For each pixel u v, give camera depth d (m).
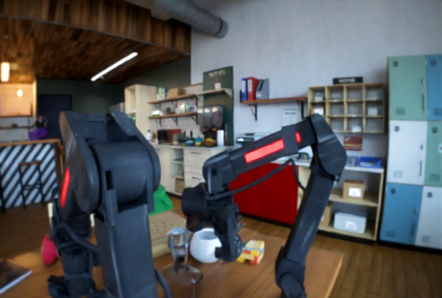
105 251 0.211
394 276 1.580
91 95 5.936
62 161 3.560
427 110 1.703
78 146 0.188
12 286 0.489
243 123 3.739
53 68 4.199
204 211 0.497
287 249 0.476
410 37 2.063
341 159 0.416
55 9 2.337
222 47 3.886
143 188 0.229
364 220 2.213
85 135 0.206
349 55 2.582
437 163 1.671
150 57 4.397
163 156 4.235
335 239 2.408
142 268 0.227
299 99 2.798
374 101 2.324
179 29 4.114
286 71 3.175
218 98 4.012
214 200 0.506
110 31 3.034
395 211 1.964
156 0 2.599
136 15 3.357
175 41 4.066
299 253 0.467
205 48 4.145
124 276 0.208
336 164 0.419
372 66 2.413
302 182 2.723
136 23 3.377
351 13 2.483
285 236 2.597
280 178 2.772
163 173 4.280
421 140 1.764
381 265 1.776
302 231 0.460
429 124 1.701
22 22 2.104
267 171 2.884
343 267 1.859
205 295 0.588
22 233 2.293
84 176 0.184
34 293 0.490
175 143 4.031
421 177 1.781
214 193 0.505
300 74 3.044
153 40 3.677
